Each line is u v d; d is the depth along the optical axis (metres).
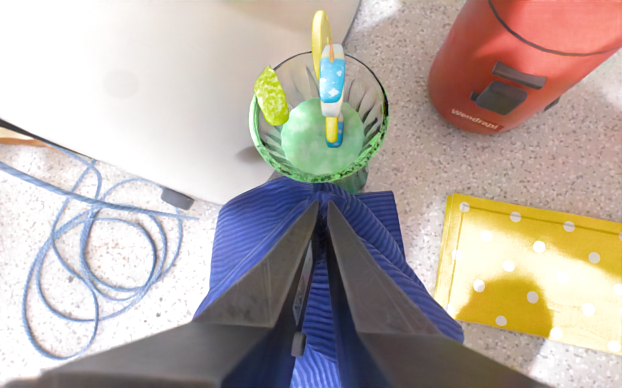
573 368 0.209
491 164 0.238
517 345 0.215
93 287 0.251
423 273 0.230
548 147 0.236
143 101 0.101
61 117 0.091
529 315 0.215
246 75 0.139
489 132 0.230
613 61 0.242
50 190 0.119
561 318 0.212
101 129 0.101
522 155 0.237
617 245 0.214
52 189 0.119
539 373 0.211
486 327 0.219
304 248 0.077
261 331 0.051
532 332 0.214
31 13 0.071
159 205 0.261
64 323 0.252
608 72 0.241
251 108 0.108
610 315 0.209
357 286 0.064
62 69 0.080
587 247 0.216
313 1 0.169
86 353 0.246
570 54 0.141
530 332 0.214
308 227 0.087
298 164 0.126
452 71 0.200
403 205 0.240
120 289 0.248
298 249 0.076
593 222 0.219
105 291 0.253
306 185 0.122
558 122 0.238
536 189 0.232
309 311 0.105
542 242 0.220
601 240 0.216
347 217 0.115
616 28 0.124
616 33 0.128
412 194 0.241
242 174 0.195
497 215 0.226
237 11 0.115
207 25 0.105
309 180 0.101
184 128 0.124
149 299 0.248
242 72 0.136
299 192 0.129
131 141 0.113
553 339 0.212
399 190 0.242
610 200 0.225
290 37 0.162
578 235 0.218
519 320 0.215
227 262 0.126
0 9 0.070
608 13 0.118
